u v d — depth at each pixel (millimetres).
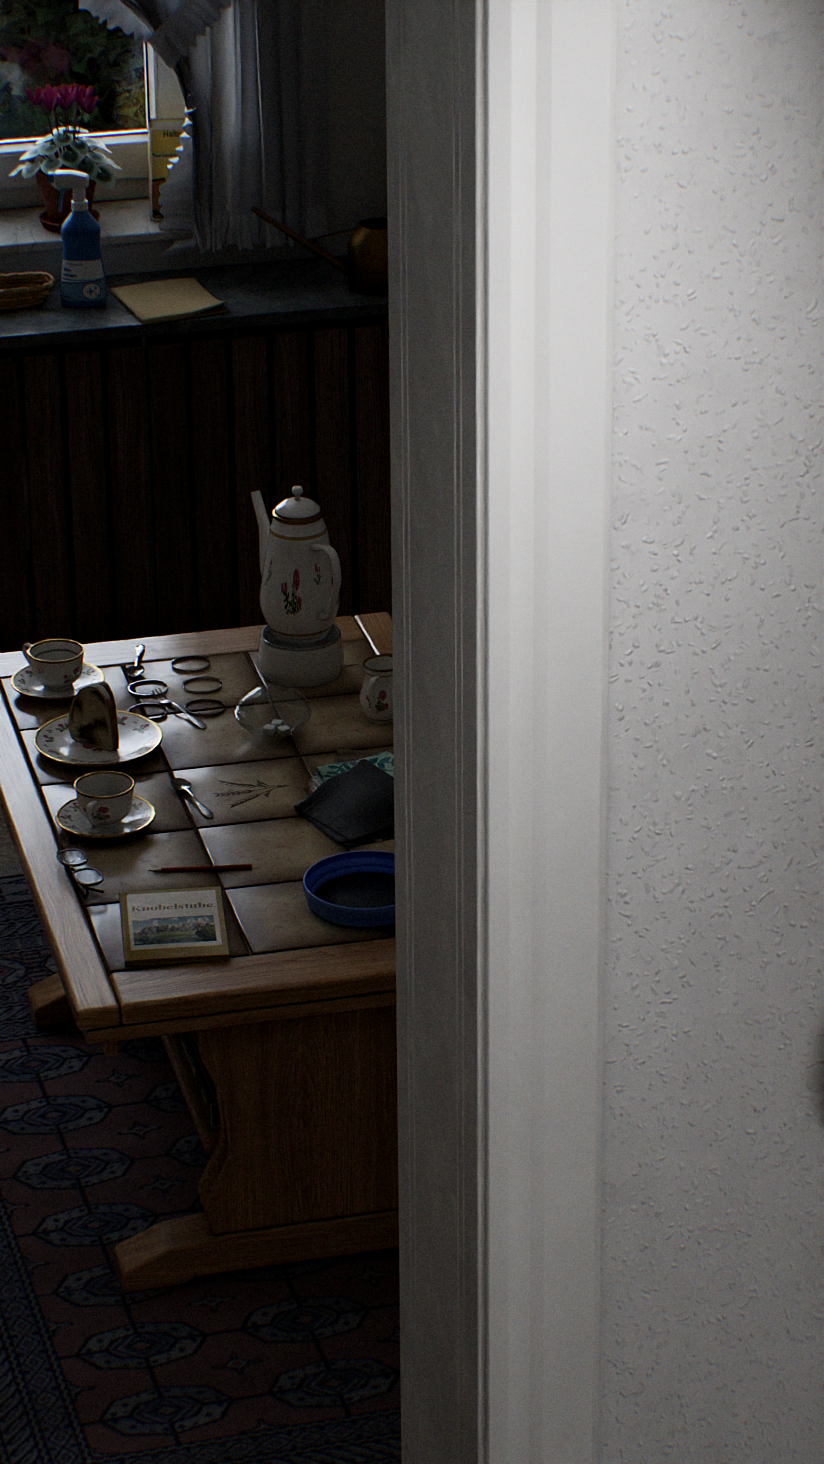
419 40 2977
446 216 2955
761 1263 3310
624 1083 3204
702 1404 3354
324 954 5637
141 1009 5518
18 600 7625
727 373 2970
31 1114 6348
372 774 6051
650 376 2956
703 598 3043
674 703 3074
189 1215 5951
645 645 3047
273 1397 5655
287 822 6006
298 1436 5571
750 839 3140
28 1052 6523
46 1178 6177
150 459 7591
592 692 3034
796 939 3189
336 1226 5933
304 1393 5663
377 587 7800
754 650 3072
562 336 2908
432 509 3102
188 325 7469
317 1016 5784
